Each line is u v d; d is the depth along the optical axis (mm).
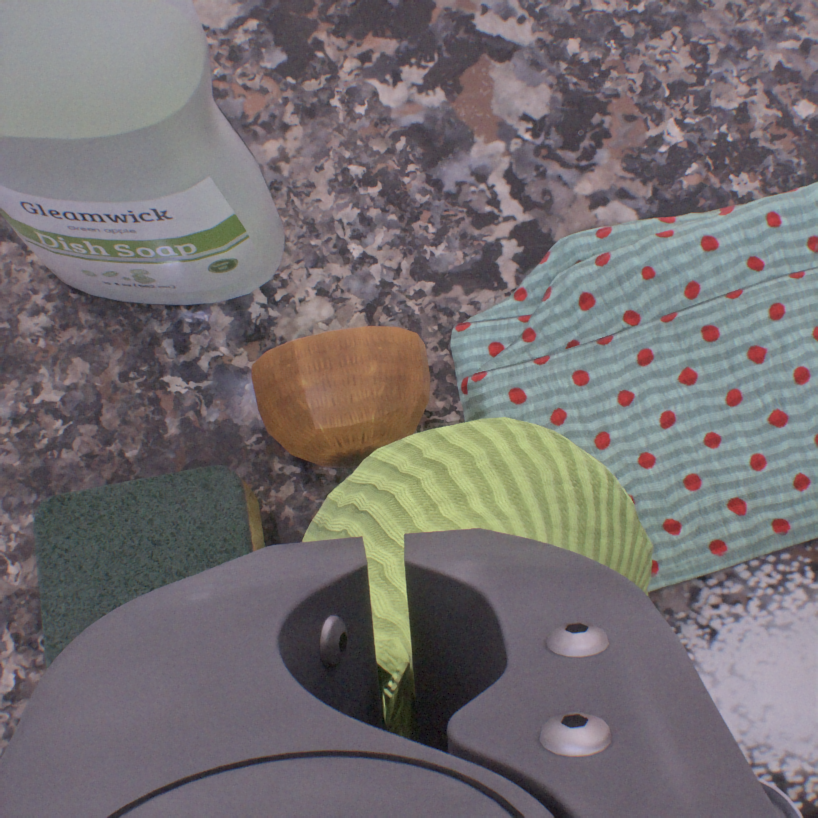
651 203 440
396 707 185
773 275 408
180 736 113
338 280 441
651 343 408
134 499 390
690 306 408
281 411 380
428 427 423
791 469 397
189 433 429
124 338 440
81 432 432
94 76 305
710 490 396
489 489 240
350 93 461
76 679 126
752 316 402
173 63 313
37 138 330
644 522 394
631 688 115
